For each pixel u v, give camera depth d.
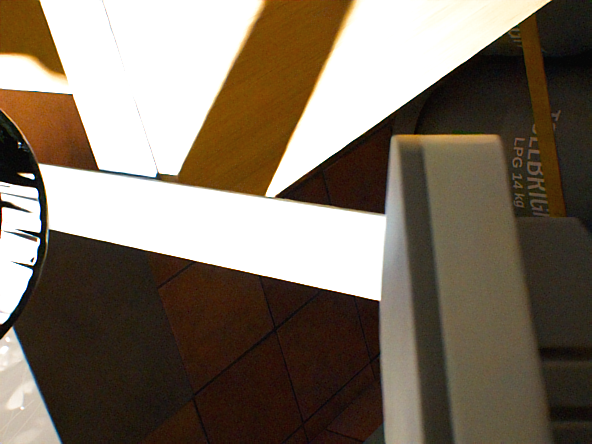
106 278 1.651
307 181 1.956
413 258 0.065
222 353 1.850
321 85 0.532
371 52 0.556
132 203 0.498
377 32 0.558
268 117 0.508
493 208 0.068
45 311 1.578
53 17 0.472
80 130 1.584
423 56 0.588
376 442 1.989
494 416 0.058
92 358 1.651
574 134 1.827
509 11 0.643
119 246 1.662
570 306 0.068
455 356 0.061
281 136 0.516
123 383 1.701
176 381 1.781
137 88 0.461
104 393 1.676
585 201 1.845
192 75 0.472
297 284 1.966
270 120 0.510
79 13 0.458
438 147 0.071
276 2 0.503
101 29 0.454
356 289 0.424
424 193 0.069
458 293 0.064
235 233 0.458
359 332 2.114
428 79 0.594
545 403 0.059
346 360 2.096
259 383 1.926
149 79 0.455
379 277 0.412
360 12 0.546
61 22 0.470
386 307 0.082
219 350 1.844
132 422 1.724
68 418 1.632
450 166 0.070
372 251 0.408
